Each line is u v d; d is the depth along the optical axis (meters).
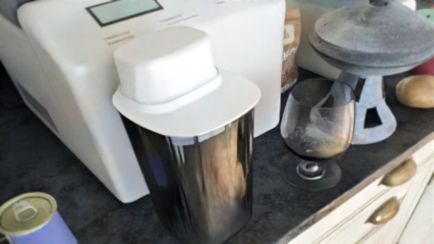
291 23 0.652
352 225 0.748
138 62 0.301
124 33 0.389
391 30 0.474
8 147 0.642
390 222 0.940
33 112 0.720
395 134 0.618
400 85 0.664
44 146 0.639
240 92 0.348
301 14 0.709
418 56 0.477
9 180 0.580
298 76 0.772
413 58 0.475
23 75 0.547
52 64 0.376
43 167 0.599
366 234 0.894
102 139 0.423
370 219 0.786
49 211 0.421
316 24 0.533
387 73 0.499
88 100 0.384
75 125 0.457
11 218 0.416
